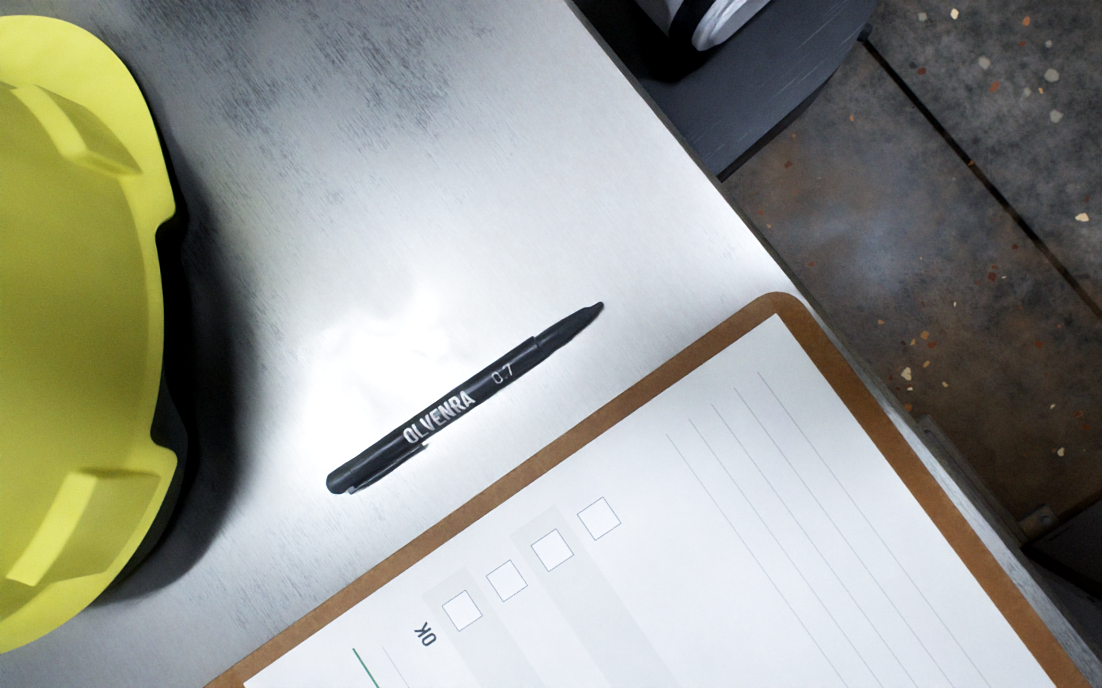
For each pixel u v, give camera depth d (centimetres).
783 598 23.7
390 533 26.7
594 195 25.1
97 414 21.9
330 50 26.8
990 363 101.2
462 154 26.0
